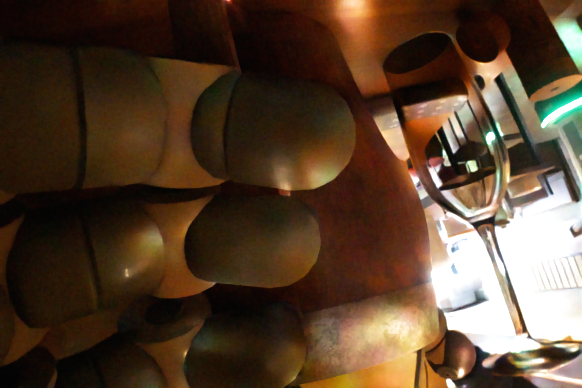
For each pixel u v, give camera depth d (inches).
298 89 2.65
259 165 2.71
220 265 3.34
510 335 242.36
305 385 70.84
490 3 8.64
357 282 5.09
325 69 6.90
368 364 4.92
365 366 4.91
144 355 3.31
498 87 91.59
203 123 2.62
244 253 3.27
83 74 2.18
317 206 5.24
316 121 2.58
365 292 5.10
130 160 2.47
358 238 5.21
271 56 6.65
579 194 173.04
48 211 2.85
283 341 3.50
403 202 5.84
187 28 5.16
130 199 3.23
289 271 3.34
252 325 3.54
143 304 3.90
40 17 5.92
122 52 2.47
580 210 174.05
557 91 8.52
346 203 5.30
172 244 3.33
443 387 73.41
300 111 2.57
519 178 78.93
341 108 2.71
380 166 5.87
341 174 5.46
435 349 22.11
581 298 181.44
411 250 5.67
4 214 2.68
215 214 3.36
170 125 2.64
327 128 2.60
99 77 2.23
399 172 6.19
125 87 2.32
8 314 2.36
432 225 102.58
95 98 2.19
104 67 2.28
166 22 6.86
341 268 5.08
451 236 124.64
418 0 7.99
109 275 2.93
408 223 5.76
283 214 3.35
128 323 3.60
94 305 3.00
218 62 4.86
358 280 5.10
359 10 7.89
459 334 23.11
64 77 2.10
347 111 2.76
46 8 5.79
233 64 4.82
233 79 2.72
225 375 3.41
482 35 8.50
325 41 7.46
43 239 2.68
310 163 2.65
